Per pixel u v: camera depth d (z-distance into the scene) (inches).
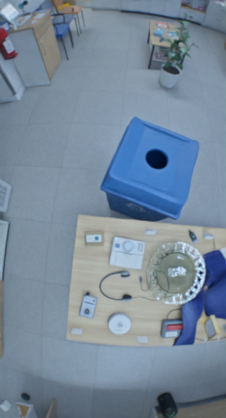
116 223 33.46
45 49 62.71
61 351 56.32
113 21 99.62
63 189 69.24
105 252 32.39
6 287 61.20
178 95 80.21
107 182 37.82
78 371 54.45
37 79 76.84
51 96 79.54
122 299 29.82
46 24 54.51
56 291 61.45
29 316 59.09
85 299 29.81
